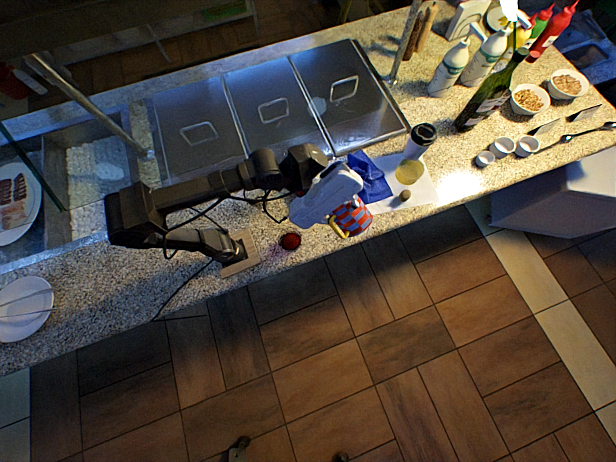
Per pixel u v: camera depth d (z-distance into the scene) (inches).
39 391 58.62
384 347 60.43
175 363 60.05
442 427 55.12
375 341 60.89
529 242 68.16
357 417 55.97
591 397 56.47
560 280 64.81
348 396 57.37
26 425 56.50
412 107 39.32
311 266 67.02
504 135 37.36
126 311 30.14
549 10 35.28
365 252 68.01
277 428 55.57
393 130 36.78
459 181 35.02
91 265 32.03
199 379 58.88
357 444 54.39
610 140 36.78
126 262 32.08
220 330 62.26
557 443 53.88
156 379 59.03
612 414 55.38
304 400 57.18
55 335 29.41
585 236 68.45
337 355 60.04
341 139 36.42
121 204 15.47
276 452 54.17
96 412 57.09
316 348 60.60
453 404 56.47
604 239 68.09
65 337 29.32
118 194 15.99
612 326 61.11
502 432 54.66
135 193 15.56
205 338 61.73
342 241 32.51
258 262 31.38
